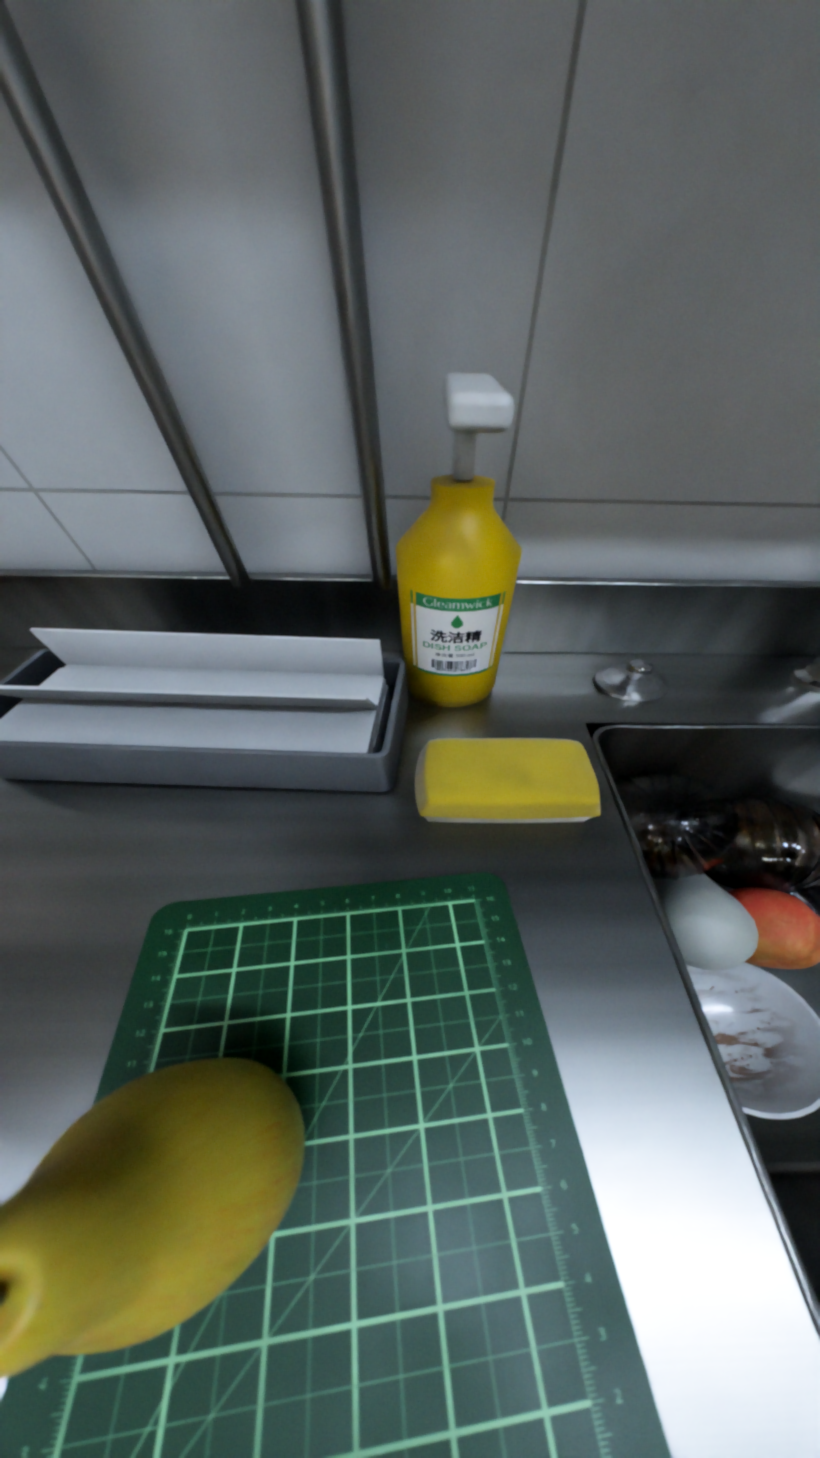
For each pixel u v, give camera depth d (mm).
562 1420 115
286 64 149
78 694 242
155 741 243
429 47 147
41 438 246
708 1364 124
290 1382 119
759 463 262
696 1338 127
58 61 148
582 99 155
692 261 190
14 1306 71
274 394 230
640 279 194
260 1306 127
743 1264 137
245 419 239
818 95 155
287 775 250
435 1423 115
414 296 198
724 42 146
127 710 261
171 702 265
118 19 142
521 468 263
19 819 250
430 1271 133
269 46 146
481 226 181
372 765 236
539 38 145
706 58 149
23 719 253
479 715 324
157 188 171
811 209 178
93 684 278
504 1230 139
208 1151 106
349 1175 147
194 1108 115
